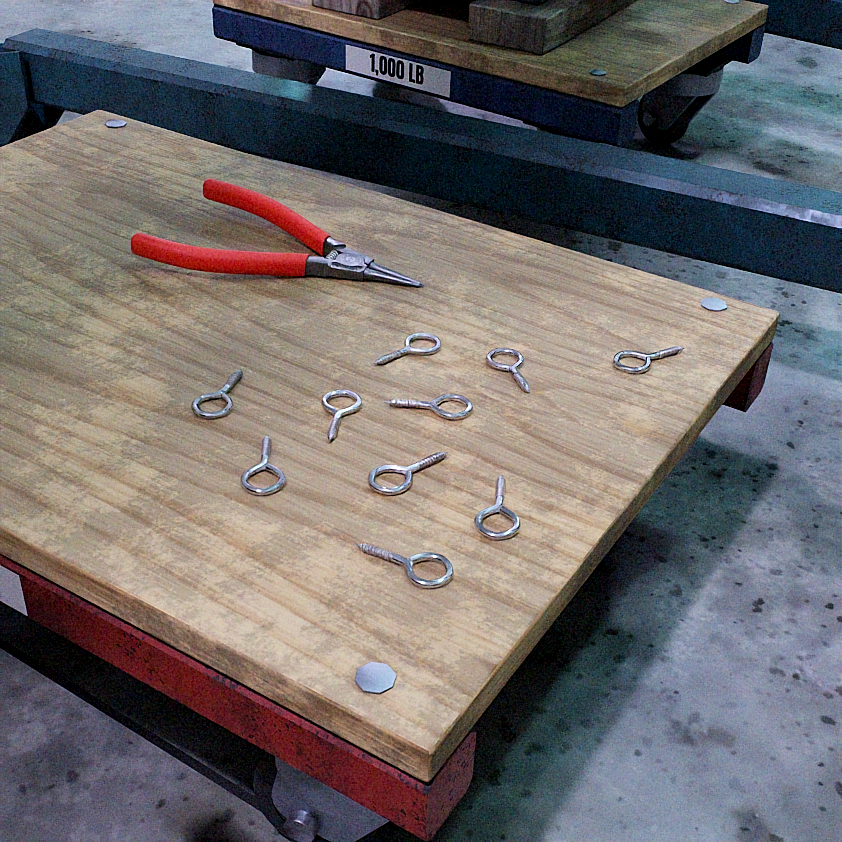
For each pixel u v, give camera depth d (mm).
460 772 515
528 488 615
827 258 938
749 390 779
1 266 793
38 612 596
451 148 1050
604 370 713
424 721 484
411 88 1284
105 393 673
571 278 809
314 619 530
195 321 743
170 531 576
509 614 537
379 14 1286
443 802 508
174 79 1163
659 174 983
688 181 972
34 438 635
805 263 948
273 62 1395
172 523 581
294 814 606
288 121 1119
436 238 853
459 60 1232
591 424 665
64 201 881
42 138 980
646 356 722
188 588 544
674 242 993
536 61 1193
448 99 1265
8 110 1274
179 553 563
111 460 621
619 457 640
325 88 1140
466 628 529
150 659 557
